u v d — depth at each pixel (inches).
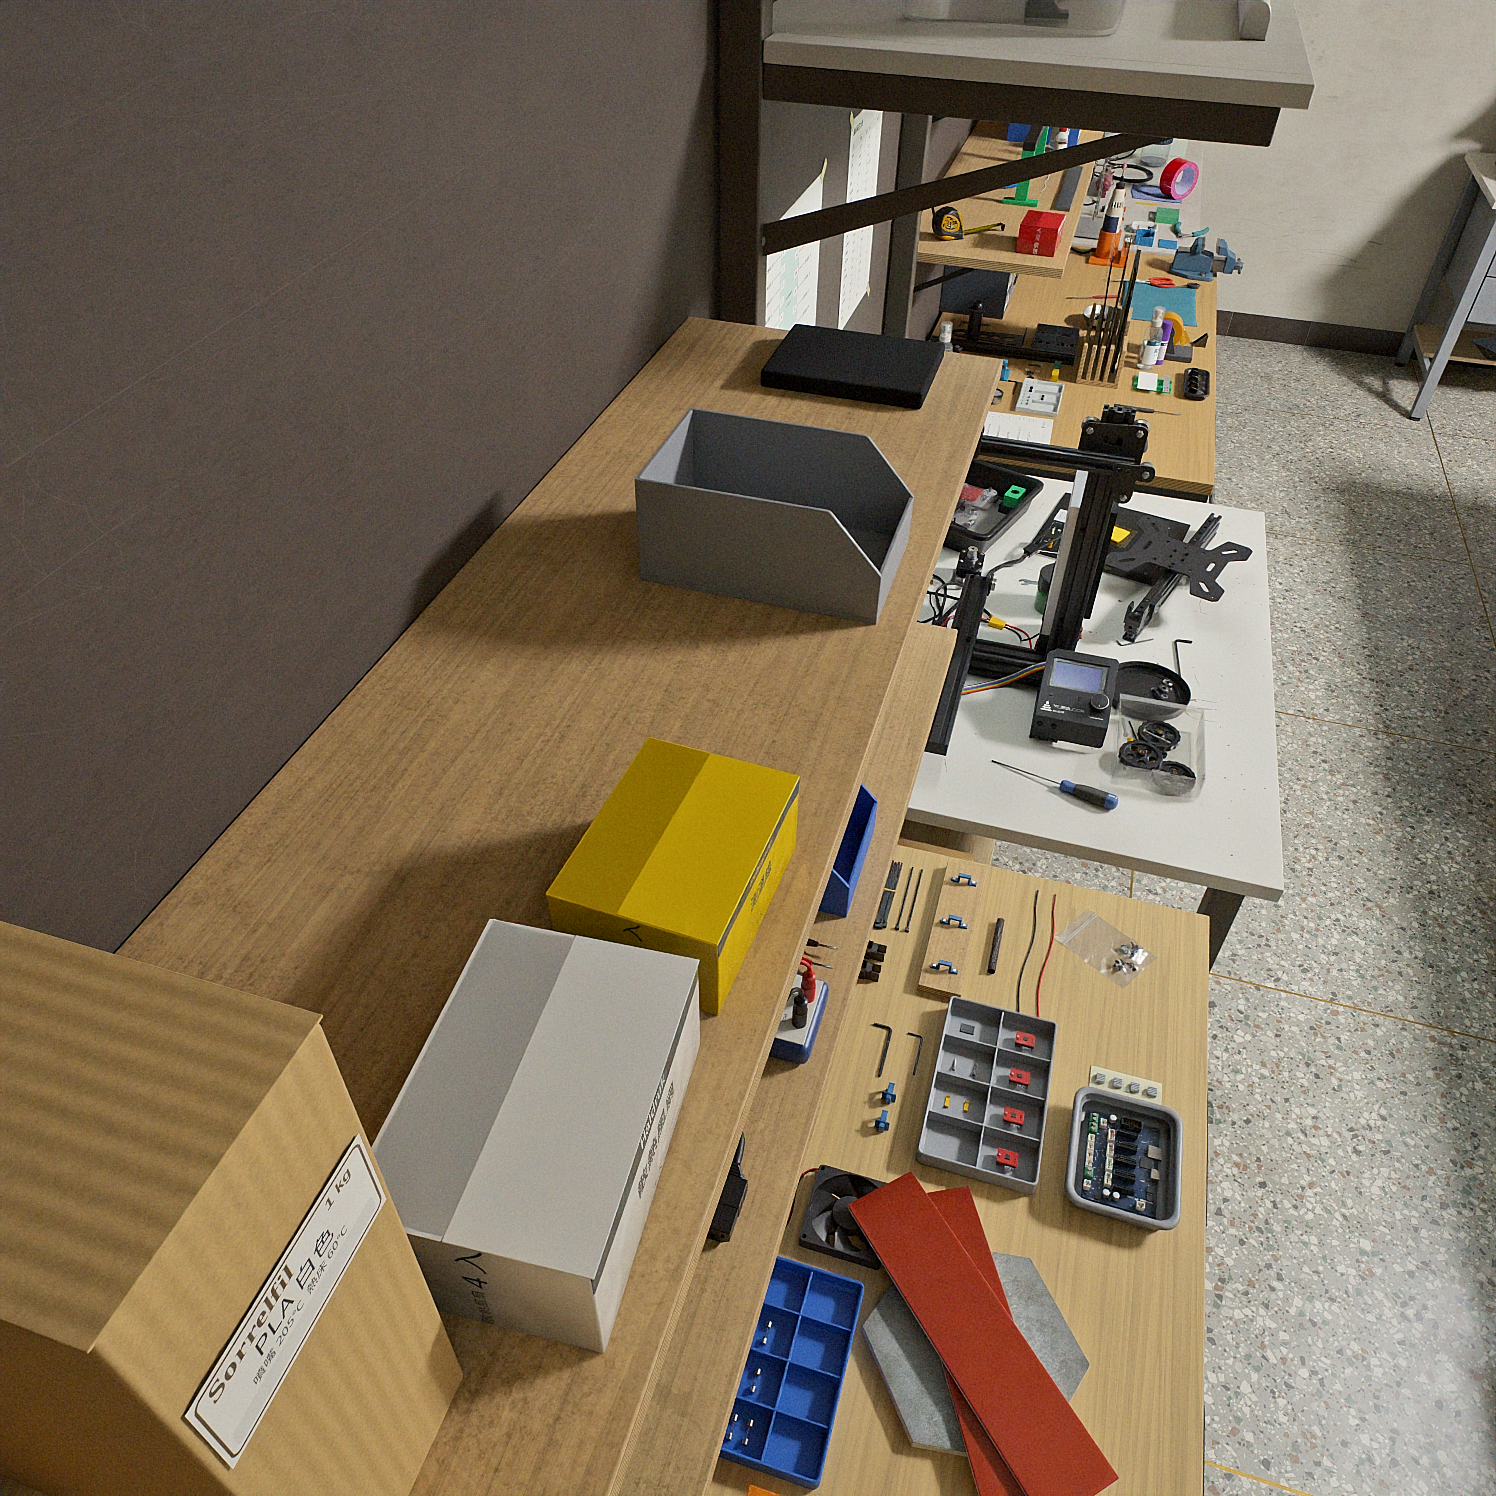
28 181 15.98
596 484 33.52
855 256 69.19
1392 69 155.40
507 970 17.66
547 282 31.57
